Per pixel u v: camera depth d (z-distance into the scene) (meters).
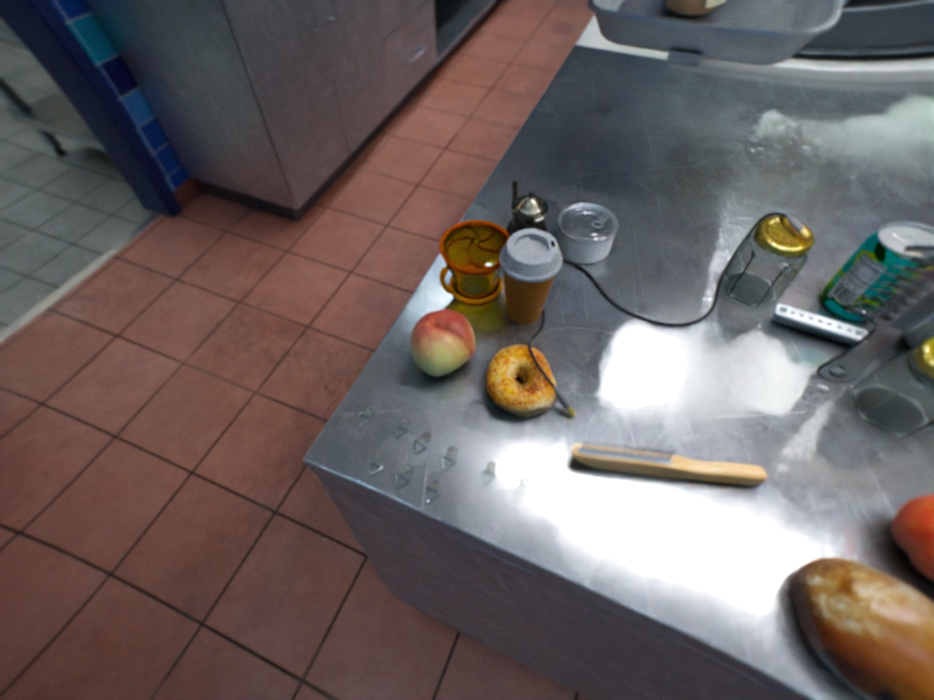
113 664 1.263
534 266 0.596
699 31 0.615
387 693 1.205
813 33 0.579
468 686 1.210
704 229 0.802
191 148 2.071
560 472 0.572
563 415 0.614
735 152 0.917
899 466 0.572
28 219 2.226
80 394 1.707
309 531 1.426
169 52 1.730
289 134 1.892
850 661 0.441
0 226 2.198
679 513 0.544
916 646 0.427
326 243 2.116
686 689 0.647
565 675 1.006
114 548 1.414
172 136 2.063
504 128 2.588
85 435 1.618
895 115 0.958
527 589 0.609
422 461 0.583
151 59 1.790
